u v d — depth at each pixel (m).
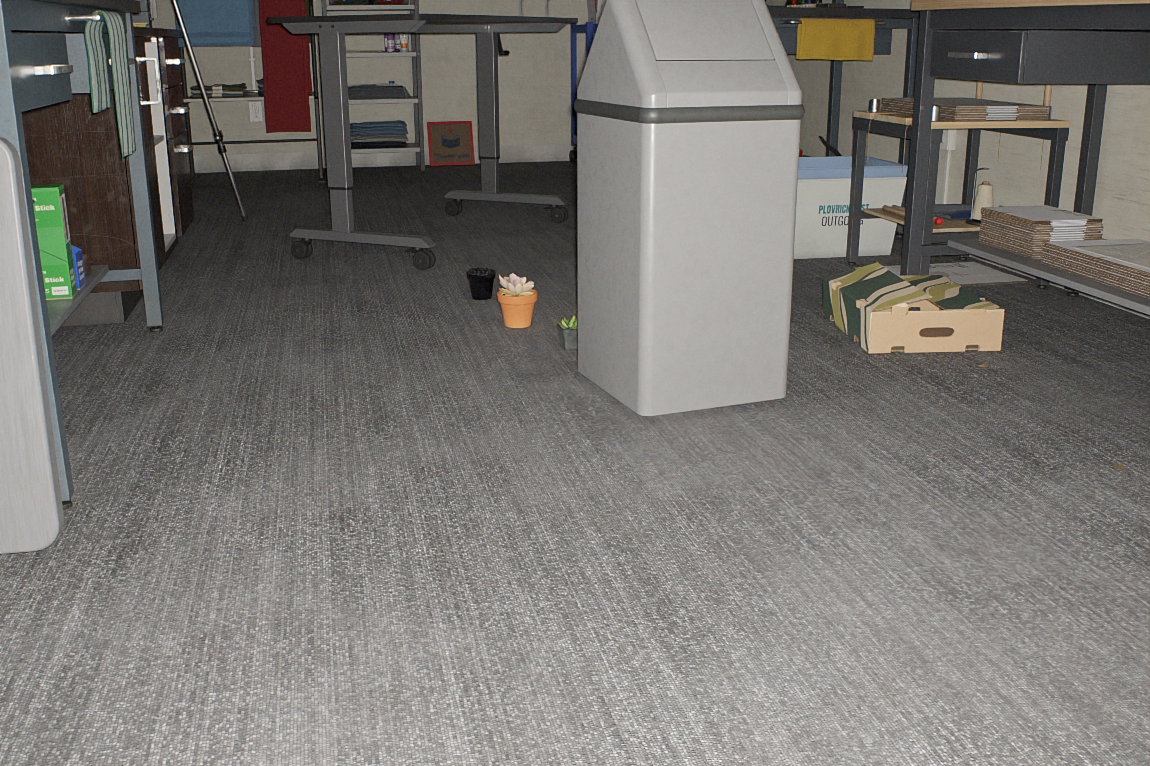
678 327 2.231
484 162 4.758
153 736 1.250
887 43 4.153
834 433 2.207
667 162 2.121
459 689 1.346
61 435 1.824
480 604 1.549
